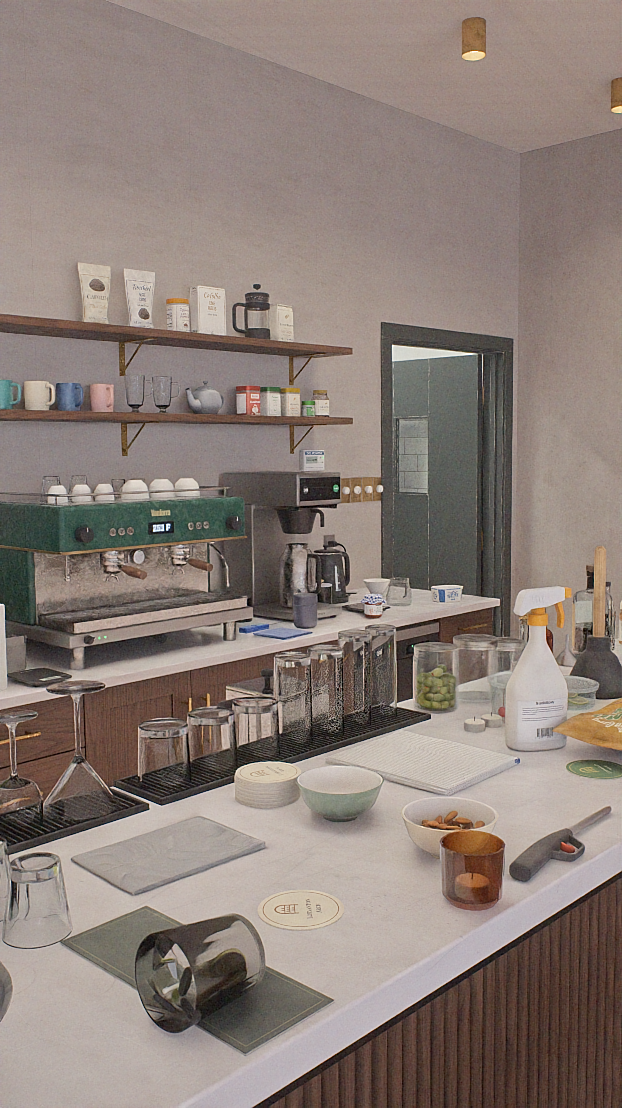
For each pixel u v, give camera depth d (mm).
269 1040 848
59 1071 811
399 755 1599
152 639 3444
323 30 3760
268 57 4015
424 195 4806
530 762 1592
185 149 3778
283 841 1281
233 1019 877
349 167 4422
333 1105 1277
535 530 5473
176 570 3439
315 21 3680
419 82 4304
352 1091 1301
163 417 3501
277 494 3722
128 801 1405
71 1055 832
